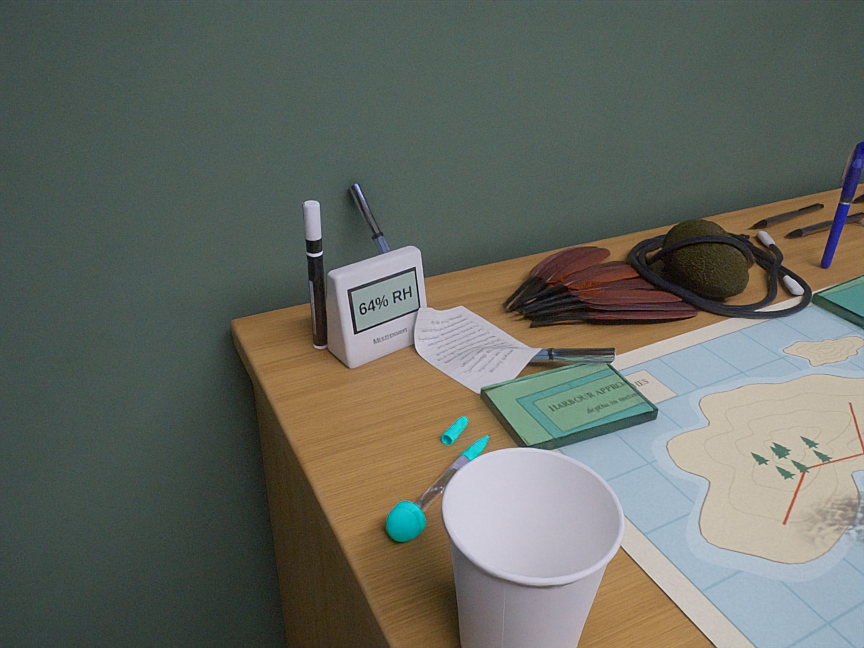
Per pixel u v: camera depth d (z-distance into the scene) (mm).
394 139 734
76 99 593
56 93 585
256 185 693
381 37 680
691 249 764
